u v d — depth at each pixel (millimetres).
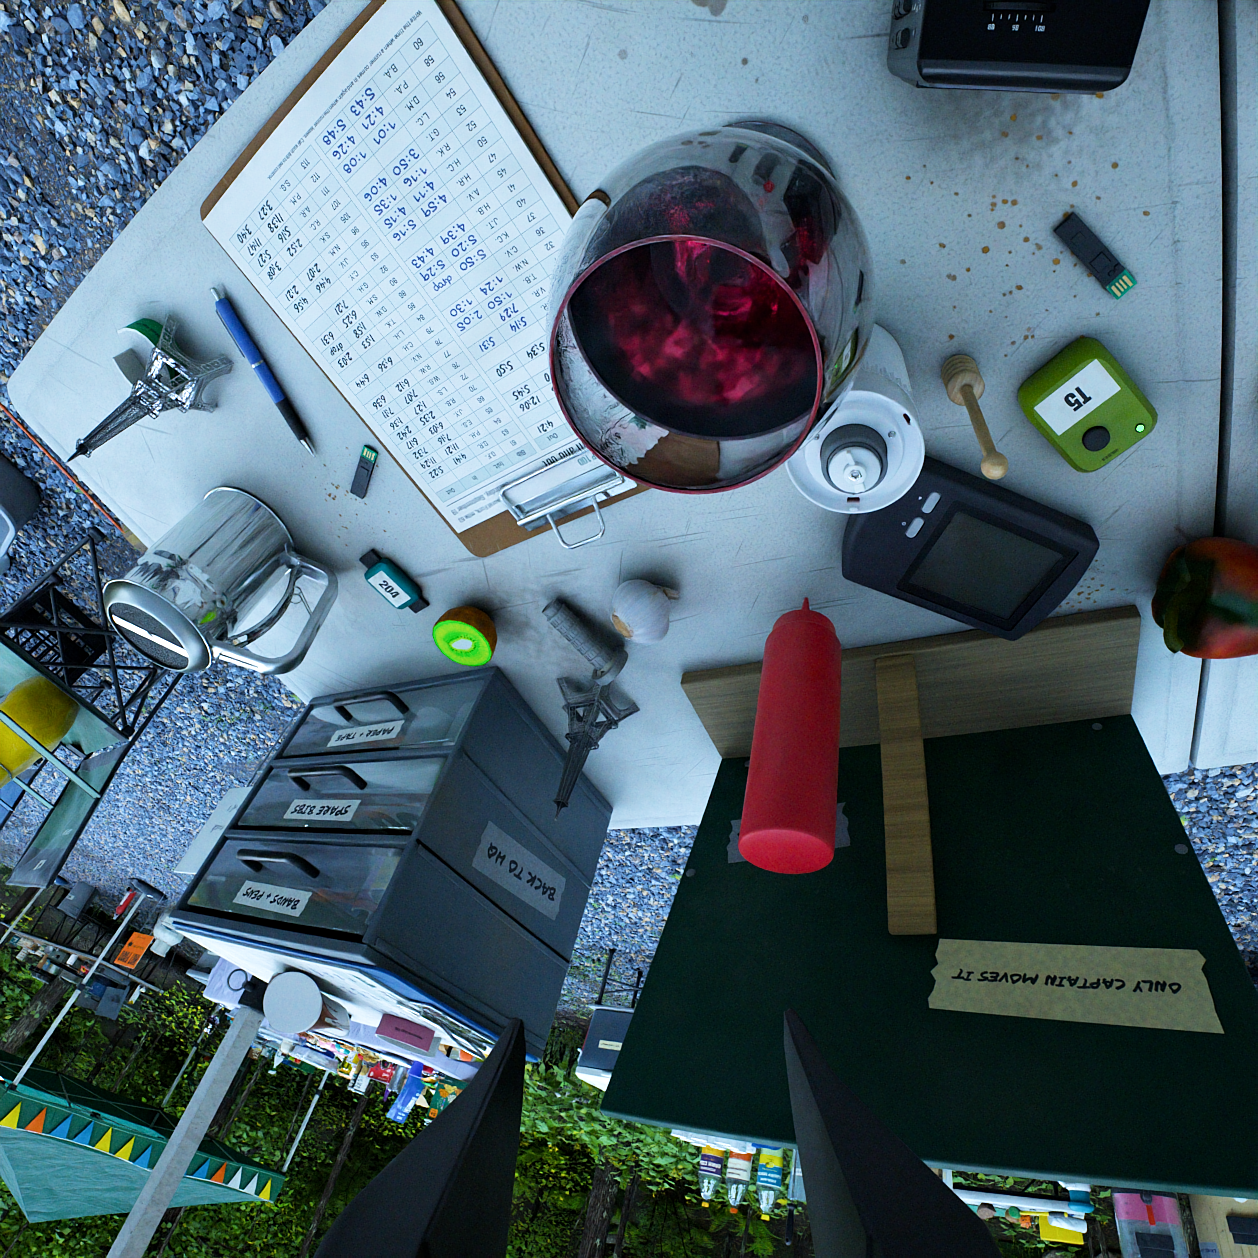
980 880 405
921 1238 96
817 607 494
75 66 951
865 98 272
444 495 490
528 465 455
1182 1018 284
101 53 930
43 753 1613
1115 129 255
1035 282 308
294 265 383
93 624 2286
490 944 545
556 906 636
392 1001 496
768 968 408
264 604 652
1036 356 334
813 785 349
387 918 456
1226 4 219
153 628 473
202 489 554
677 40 272
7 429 1653
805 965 400
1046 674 469
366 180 339
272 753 2678
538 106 303
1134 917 340
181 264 403
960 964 360
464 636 553
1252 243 268
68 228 1182
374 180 338
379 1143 13685
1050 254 298
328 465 502
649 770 695
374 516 530
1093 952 333
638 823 781
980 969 352
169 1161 767
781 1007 379
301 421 477
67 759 3599
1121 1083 272
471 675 636
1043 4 158
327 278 385
